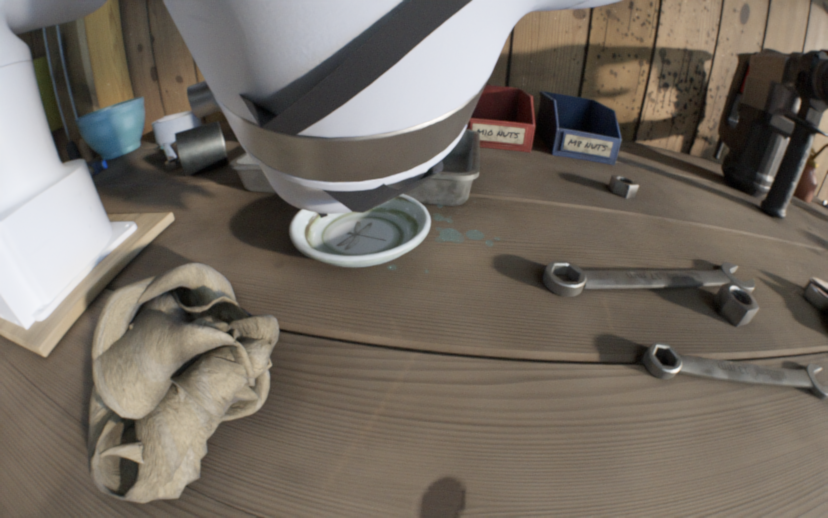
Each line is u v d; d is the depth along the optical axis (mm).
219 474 99
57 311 144
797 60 226
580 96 555
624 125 568
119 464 85
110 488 75
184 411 98
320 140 61
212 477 97
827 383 109
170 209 285
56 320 137
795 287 195
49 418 94
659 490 92
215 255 221
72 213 163
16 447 72
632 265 222
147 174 383
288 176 79
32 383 105
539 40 505
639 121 557
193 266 156
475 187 325
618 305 186
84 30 397
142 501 76
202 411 104
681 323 170
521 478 106
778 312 170
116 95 571
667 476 97
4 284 109
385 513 95
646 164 448
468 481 106
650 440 112
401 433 123
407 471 109
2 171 109
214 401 102
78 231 170
